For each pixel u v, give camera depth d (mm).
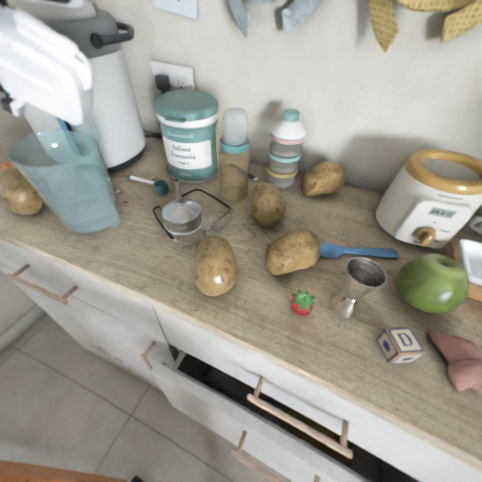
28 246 468
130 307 479
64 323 884
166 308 394
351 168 618
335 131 580
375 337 369
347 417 378
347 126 564
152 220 522
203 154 572
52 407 1025
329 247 480
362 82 506
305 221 536
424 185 424
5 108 328
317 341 362
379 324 383
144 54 653
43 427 985
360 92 517
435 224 438
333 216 550
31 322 1236
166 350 575
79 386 1072
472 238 516
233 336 362
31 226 499
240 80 595
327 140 599
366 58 482
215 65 597
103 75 519
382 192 626
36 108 524
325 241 497
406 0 378
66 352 1160
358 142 576
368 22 453
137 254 459
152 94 716
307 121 591
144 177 628
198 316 381
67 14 457
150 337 559
